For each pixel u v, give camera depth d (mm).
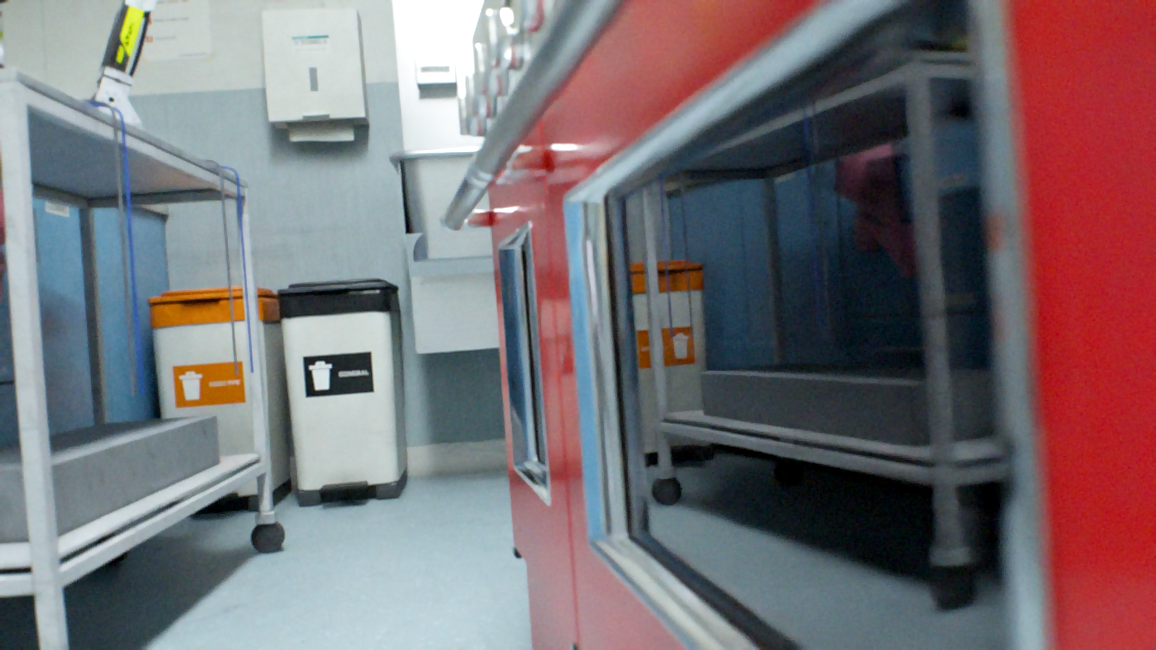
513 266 1217
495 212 1265
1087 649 226
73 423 2166
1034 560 240
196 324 2562
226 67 2924
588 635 841
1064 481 231
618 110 614
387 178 2967
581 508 831
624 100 598
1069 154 222
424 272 2572
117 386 2443
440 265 2563
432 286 2582
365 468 2611
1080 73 216
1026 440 240
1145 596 207
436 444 2970
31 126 1366
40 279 2052
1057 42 222
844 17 328
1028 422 239
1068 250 224
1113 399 213
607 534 776
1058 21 221
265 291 2641
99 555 1265
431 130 2974
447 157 2476
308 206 2945
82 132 1335
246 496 2626
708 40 447
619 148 618
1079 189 219
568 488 885
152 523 1449
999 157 242
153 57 2903
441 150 2454
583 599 852
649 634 633
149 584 1869
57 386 2098
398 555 1965
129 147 1466
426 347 2580
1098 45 209
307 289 2579
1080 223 220
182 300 2551
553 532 987
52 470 1278
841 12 324
